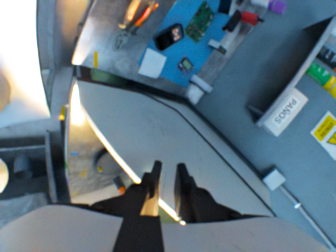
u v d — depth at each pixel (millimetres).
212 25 445
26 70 232
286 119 372
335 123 345
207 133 593
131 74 398
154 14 286
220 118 697
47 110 376
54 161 1196
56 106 869
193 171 283
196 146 403
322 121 385
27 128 727
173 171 243
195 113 790
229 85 660
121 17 240
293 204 440
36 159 795
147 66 415
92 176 620
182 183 70
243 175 452
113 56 308
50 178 671
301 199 426
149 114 378
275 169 493
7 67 175
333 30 233
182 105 730
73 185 538
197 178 270
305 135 439
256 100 579
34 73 260
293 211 442
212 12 385
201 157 363
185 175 78
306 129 436
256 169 565
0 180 112
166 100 611
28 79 253
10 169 585
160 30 338
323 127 382
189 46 467
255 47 558
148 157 232
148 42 348
